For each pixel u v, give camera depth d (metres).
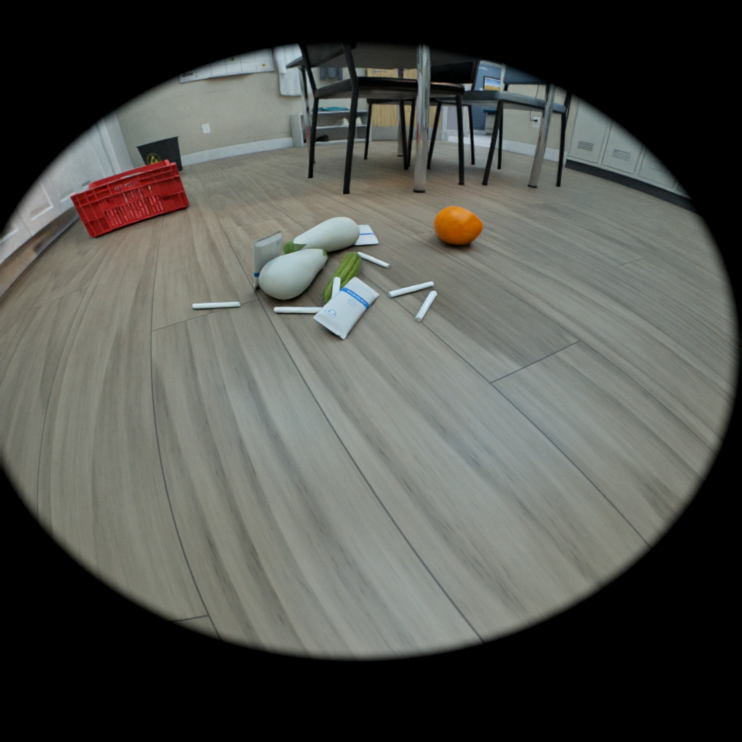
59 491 0.241
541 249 0.621
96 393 0.352
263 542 0.223
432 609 0.174
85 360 0.402
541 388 0.335
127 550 0.204
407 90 0.739
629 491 0.227
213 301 0.499
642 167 1.386
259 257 0.445
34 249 0.873
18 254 0.761
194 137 2.400
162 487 0.259
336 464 0.281
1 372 0.388
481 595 0.178
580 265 0.567
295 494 0.258
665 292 0.495
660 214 1.037
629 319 0.427
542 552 0.199
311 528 0.233
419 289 0.493
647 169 1.364
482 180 1.194
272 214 0.844
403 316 0.445
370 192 0.992
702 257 0.670
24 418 0.315
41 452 0.277
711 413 0.275
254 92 2.246
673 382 0.322
